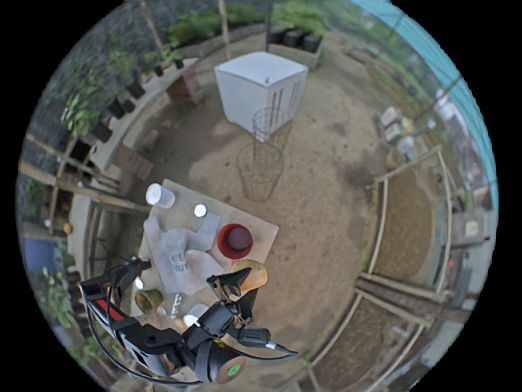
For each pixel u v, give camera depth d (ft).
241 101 3.105
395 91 5.368
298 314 3.287
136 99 2.475
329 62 6.210
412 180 2.428
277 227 1.743
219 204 1.791
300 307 3.342
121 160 2.660
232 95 3.079
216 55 6.104
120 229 3.709
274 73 2.247
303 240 3.750
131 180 4.100
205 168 4.163
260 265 0.944
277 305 3.364
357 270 3.521
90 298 0.264
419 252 1.630
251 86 2.400
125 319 0.321
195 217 1.755
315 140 4.407
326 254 3.665
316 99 4.894
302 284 3.499
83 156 3.397
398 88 5.855
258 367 2.713
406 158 4.375
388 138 4.023
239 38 6.999
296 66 2.377
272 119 3.488
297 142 4.369
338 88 5.279
